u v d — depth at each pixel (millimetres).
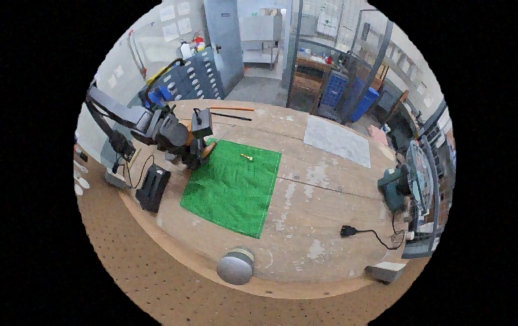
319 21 690
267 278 228
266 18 1075
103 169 189
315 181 349
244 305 98
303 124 444
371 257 214
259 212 312
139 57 267
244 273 164
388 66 689
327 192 334
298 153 389
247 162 375
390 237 228
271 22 1164
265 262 252
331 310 64
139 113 153
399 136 1343
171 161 379
